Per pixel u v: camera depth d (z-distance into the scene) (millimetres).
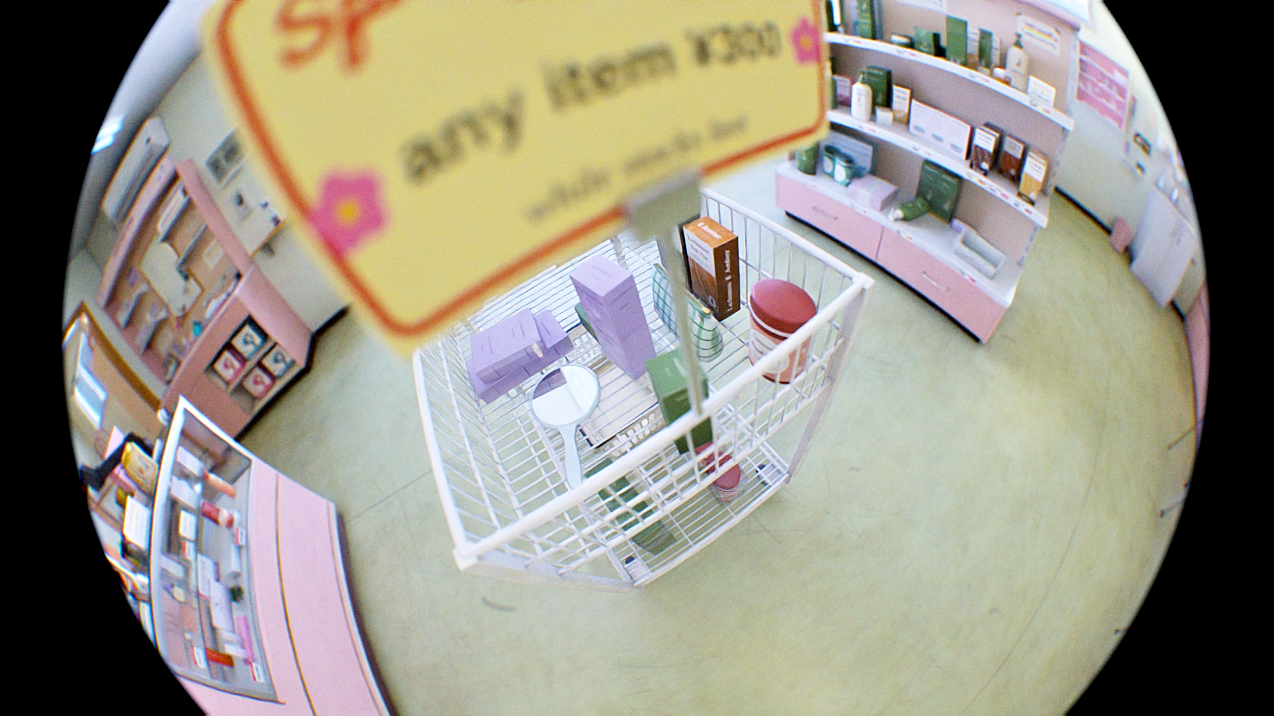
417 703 585
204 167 882
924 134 903
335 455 1348
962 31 479
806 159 1404
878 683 469
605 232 150
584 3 85
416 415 1407
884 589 654
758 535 870
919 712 336
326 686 382
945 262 987
